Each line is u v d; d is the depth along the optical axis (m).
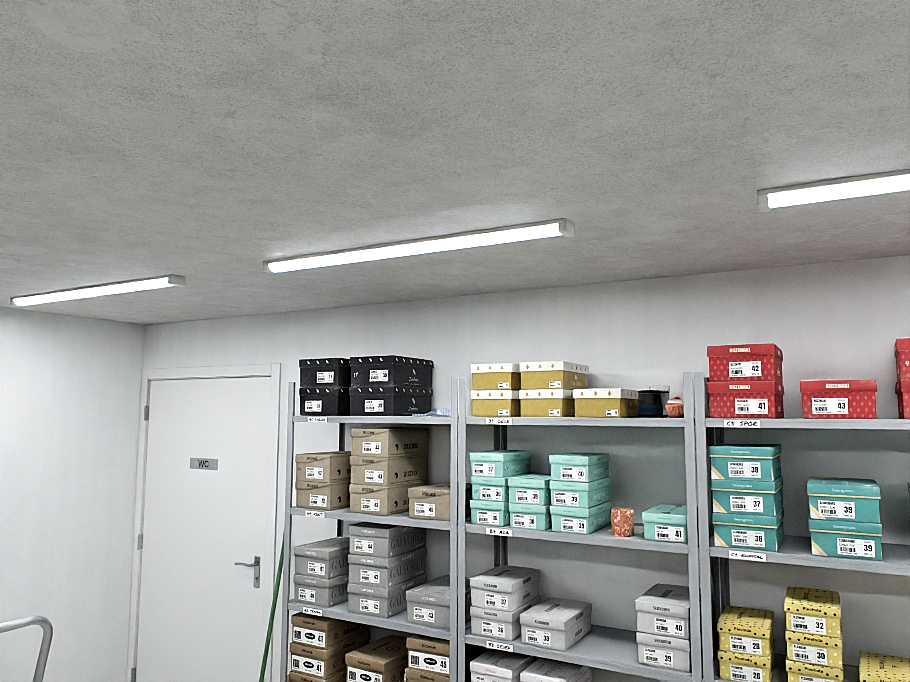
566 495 2.619
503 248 2.400
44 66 1.151
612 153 1.524
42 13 0.998
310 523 3.698
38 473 3.889
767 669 2.243
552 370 2.695
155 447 4.370
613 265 2.666
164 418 4.353
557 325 3.108
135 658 4.276
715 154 1.527
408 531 3.147
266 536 3.826
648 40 1.063
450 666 2.769
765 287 2.696
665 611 2.412
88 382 4.170
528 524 2.681
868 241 2.283
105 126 1.391
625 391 2.615
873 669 2.147
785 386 2.629
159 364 4.421
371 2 0.968
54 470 3.967
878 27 1.025
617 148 1.495
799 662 2.205
